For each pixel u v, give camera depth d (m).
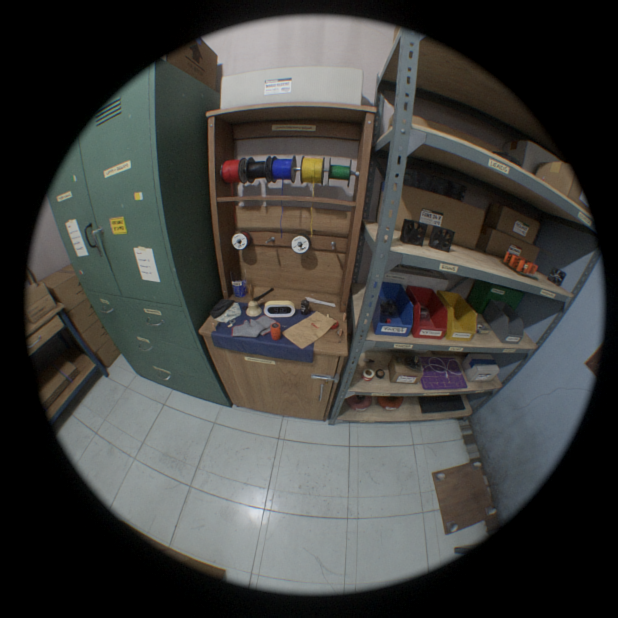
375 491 0.898
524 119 0.393
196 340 0.899
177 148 0.500
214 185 0.734
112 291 0.788
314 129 0.708
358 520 0.749
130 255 0.649
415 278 0.927
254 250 1.096
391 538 0.639
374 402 1.354
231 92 0.501
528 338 0.813
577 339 0.514
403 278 0.933
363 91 0.593
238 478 0.918
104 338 1.311
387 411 1.287
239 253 1.113
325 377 0.956
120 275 0.718
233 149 0.782
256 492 0.862
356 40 0.435
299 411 1.214
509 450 0.759
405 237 0.622
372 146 0.708
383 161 0.787
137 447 0.890
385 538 0.644
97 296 0.833
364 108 0.512
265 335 0.876
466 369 1.084
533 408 0.699
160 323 0.835
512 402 0.875
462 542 0.529
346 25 0.390
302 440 1.198
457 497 0.767
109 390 1.168
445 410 1.230
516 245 0.746
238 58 0.502
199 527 0.612
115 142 0.376
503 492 0.649
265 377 1.015
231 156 0.786
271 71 0.450
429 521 0.688
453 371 1.111
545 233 0.727
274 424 1.281
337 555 0.579
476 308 1.018
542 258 0.768
